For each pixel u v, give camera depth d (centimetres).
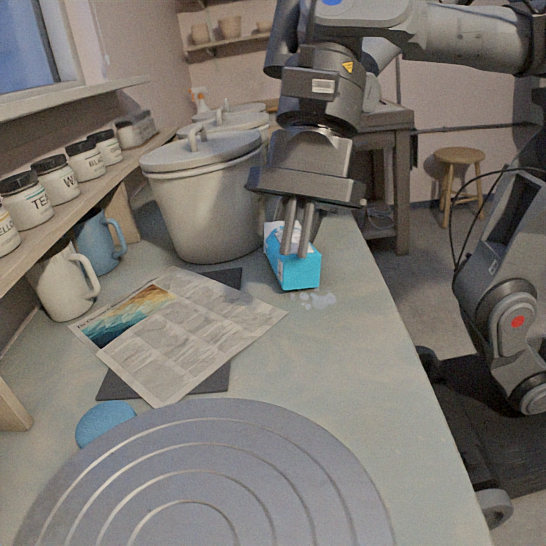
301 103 32.7
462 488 27.9
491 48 33.3
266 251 60.4
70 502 20.0
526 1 28.8
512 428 92.5
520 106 221.2
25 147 64.3
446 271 191.0
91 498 20.3
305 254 38.5
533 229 63.4
